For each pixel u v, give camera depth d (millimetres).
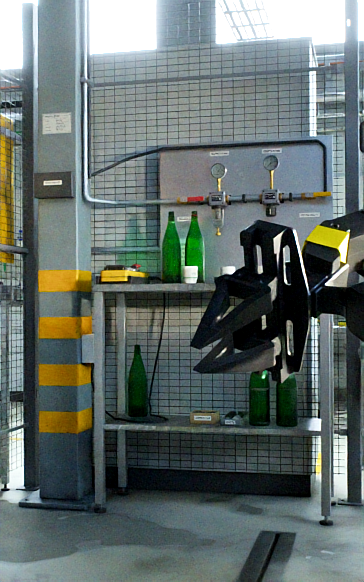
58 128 3418
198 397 3621
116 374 3710
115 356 3711
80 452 3417
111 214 3719
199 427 3186
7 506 3387
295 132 3527
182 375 3638
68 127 3408
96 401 3278
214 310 671
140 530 3009
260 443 3555
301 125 3475
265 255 710
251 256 696
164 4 3852
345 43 3401
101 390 3273
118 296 3586
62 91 3416
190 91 3636
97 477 3275
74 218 3400
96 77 3687
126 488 3712
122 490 3589
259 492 3575
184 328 3637
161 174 3572
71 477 3398
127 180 3650
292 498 3501
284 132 3488
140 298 3685
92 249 3682
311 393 3506
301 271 691
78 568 2572
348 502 3388
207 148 3525
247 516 3202
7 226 3634
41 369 3430
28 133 3730
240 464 3575
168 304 3607
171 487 3668
